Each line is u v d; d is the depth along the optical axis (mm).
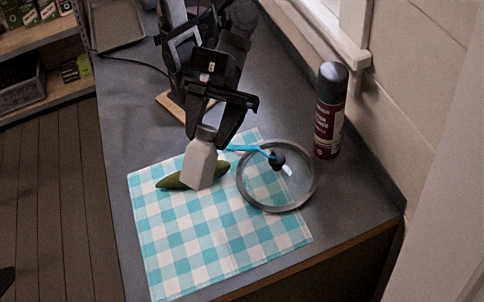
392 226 832
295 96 1065
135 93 1128
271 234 804
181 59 965
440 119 624
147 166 947
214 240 806
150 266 777
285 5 1089
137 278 763
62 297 1750
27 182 2224
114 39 1326
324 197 852
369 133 868
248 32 738
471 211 383
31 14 2337
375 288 1020
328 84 780
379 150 844
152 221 846
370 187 858
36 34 2307
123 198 892
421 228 486
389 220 806
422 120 673
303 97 1060
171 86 1074
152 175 927
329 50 914
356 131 912
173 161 950
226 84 706
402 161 768
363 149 901
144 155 971
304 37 1065
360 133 908
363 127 887
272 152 837
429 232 470
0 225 2035
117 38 1328
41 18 2439
